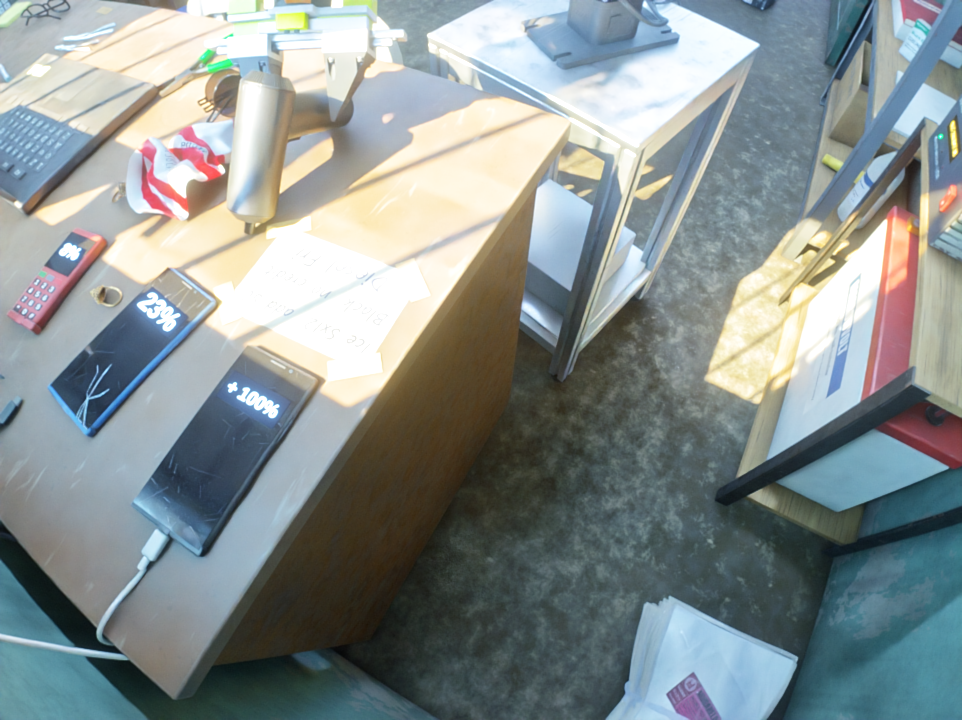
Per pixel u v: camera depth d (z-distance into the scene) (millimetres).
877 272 895
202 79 610
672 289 1366
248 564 346
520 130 546
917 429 704
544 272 1085
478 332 681
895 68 1144
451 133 545
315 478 375
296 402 393
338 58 453
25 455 379
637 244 1436
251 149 426
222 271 463
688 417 1199
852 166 1101
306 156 532
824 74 1861
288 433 391
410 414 574
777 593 1011
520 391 1233
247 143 423
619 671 953
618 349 1283
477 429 1004
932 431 702
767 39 1965
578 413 1206
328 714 607
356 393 406
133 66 638
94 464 377
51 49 695
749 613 995
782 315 1327
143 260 472
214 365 418
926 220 681
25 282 464
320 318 438
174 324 427
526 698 934
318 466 379
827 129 1544
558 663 963
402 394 520
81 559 342
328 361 418
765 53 1911
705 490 1118
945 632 619
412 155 529
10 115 578
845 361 880
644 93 660
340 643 765
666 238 1114
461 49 708
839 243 1119
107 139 563
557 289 1093
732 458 1151
